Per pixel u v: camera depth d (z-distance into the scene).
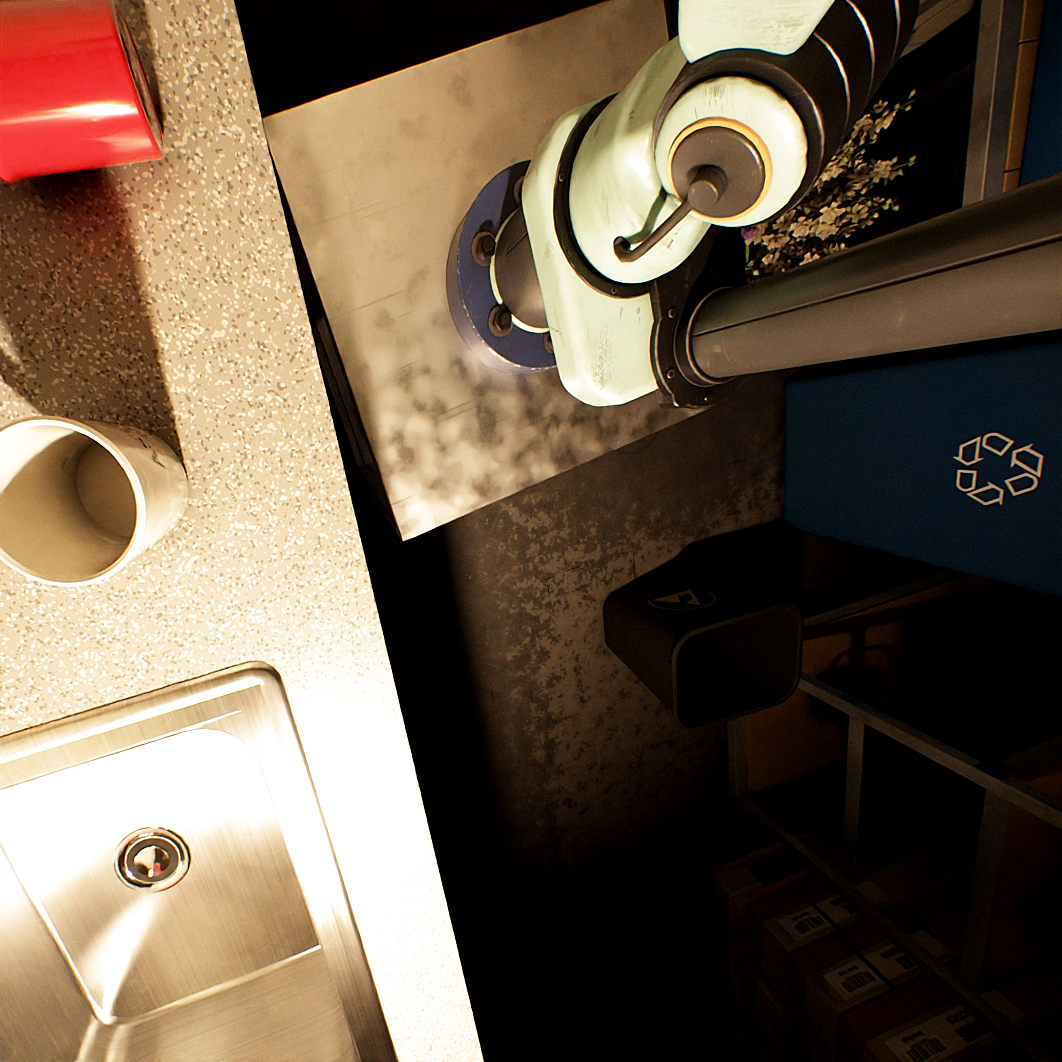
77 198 0.290
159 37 0.281
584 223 0.296
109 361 0.313
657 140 0.233
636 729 1.627
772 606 1.139
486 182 0.466
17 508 0.262
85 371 0.311
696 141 0.212
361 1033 0.485
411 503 0.524
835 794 1.895
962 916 1.535
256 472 0.346
